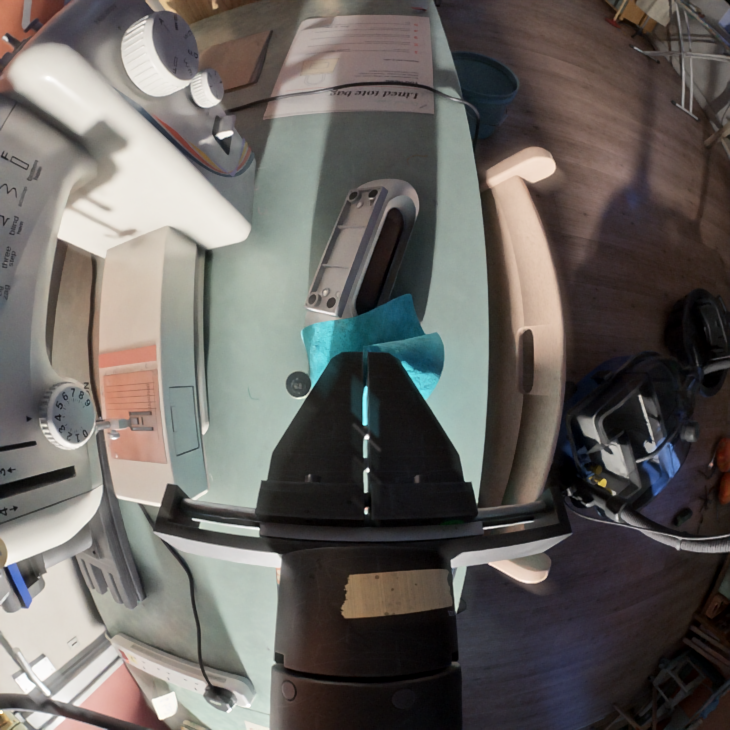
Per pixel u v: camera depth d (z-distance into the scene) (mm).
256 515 91
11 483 78
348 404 131
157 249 216
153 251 216
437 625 64
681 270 892
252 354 298
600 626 912
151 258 216
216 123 187
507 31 955
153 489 215
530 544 89
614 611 906
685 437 568
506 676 956
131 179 143
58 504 92
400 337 277
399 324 275
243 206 254
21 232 72
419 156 283
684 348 763
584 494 630
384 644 56
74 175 99
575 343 960
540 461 282
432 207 282
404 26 282
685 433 564
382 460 112
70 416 98
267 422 296
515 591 970
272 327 296
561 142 952
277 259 296
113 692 273
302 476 107
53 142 73
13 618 153
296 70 297
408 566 73
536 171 256
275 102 298
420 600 67
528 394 311
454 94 278
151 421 214
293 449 115
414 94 282
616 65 872
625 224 928
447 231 281
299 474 108
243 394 298
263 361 297
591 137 932
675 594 850
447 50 278
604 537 933
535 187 970
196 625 285
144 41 64
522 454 304
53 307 356
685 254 885
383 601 64
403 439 119
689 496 876
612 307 942
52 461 94
